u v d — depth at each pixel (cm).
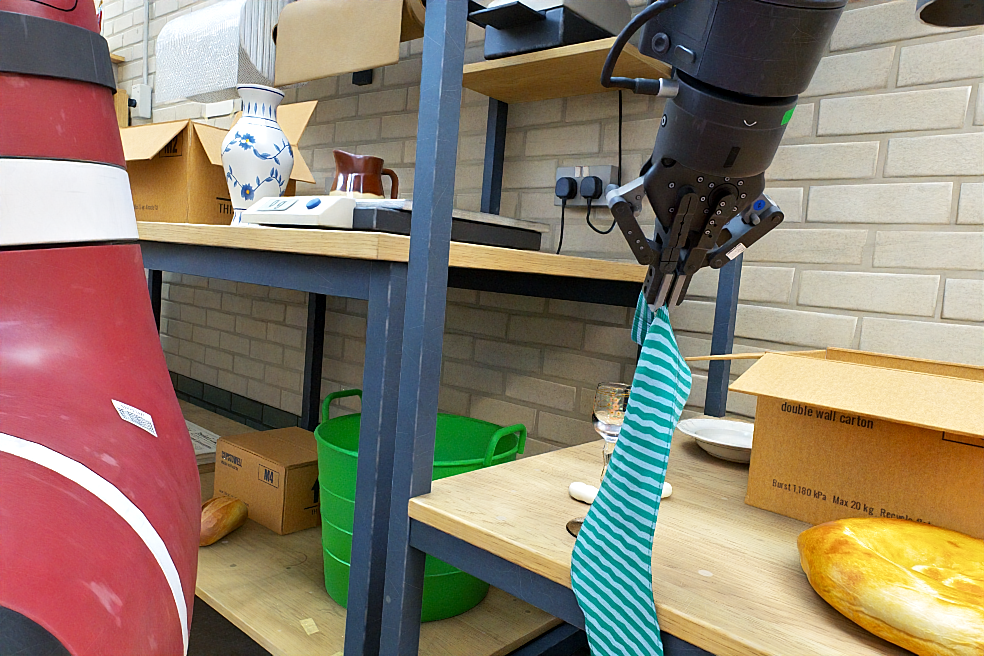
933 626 45.2
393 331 84.0
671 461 92.5
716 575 57.1
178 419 29.2
